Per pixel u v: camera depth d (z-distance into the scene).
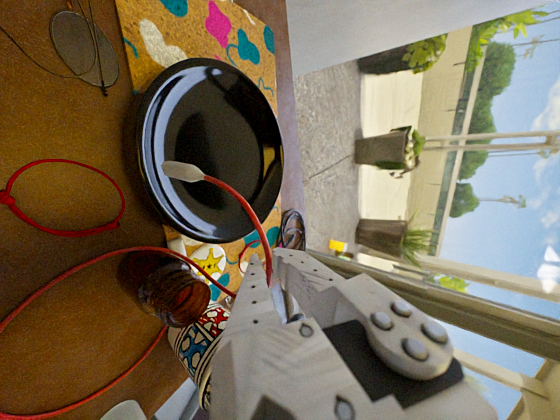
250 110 0.265
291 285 0.113
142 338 0.217
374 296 0.072
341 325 0.069
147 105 0.163
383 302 0.070
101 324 0.187
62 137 0.151
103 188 0.173
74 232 0.162
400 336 0.058
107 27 0.161
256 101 0.261
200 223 0.228
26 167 0.137
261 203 0.304
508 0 0.573
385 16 0.563
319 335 0.061
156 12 0.182
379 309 0.067
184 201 0.215
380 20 0.585
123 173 0.183
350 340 0.064
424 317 0.064
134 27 0.171
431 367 0.051
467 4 0.562
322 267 0.105
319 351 0.057
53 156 0.148
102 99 0.165
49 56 0.140
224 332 0.068
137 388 0.221
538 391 3.483
